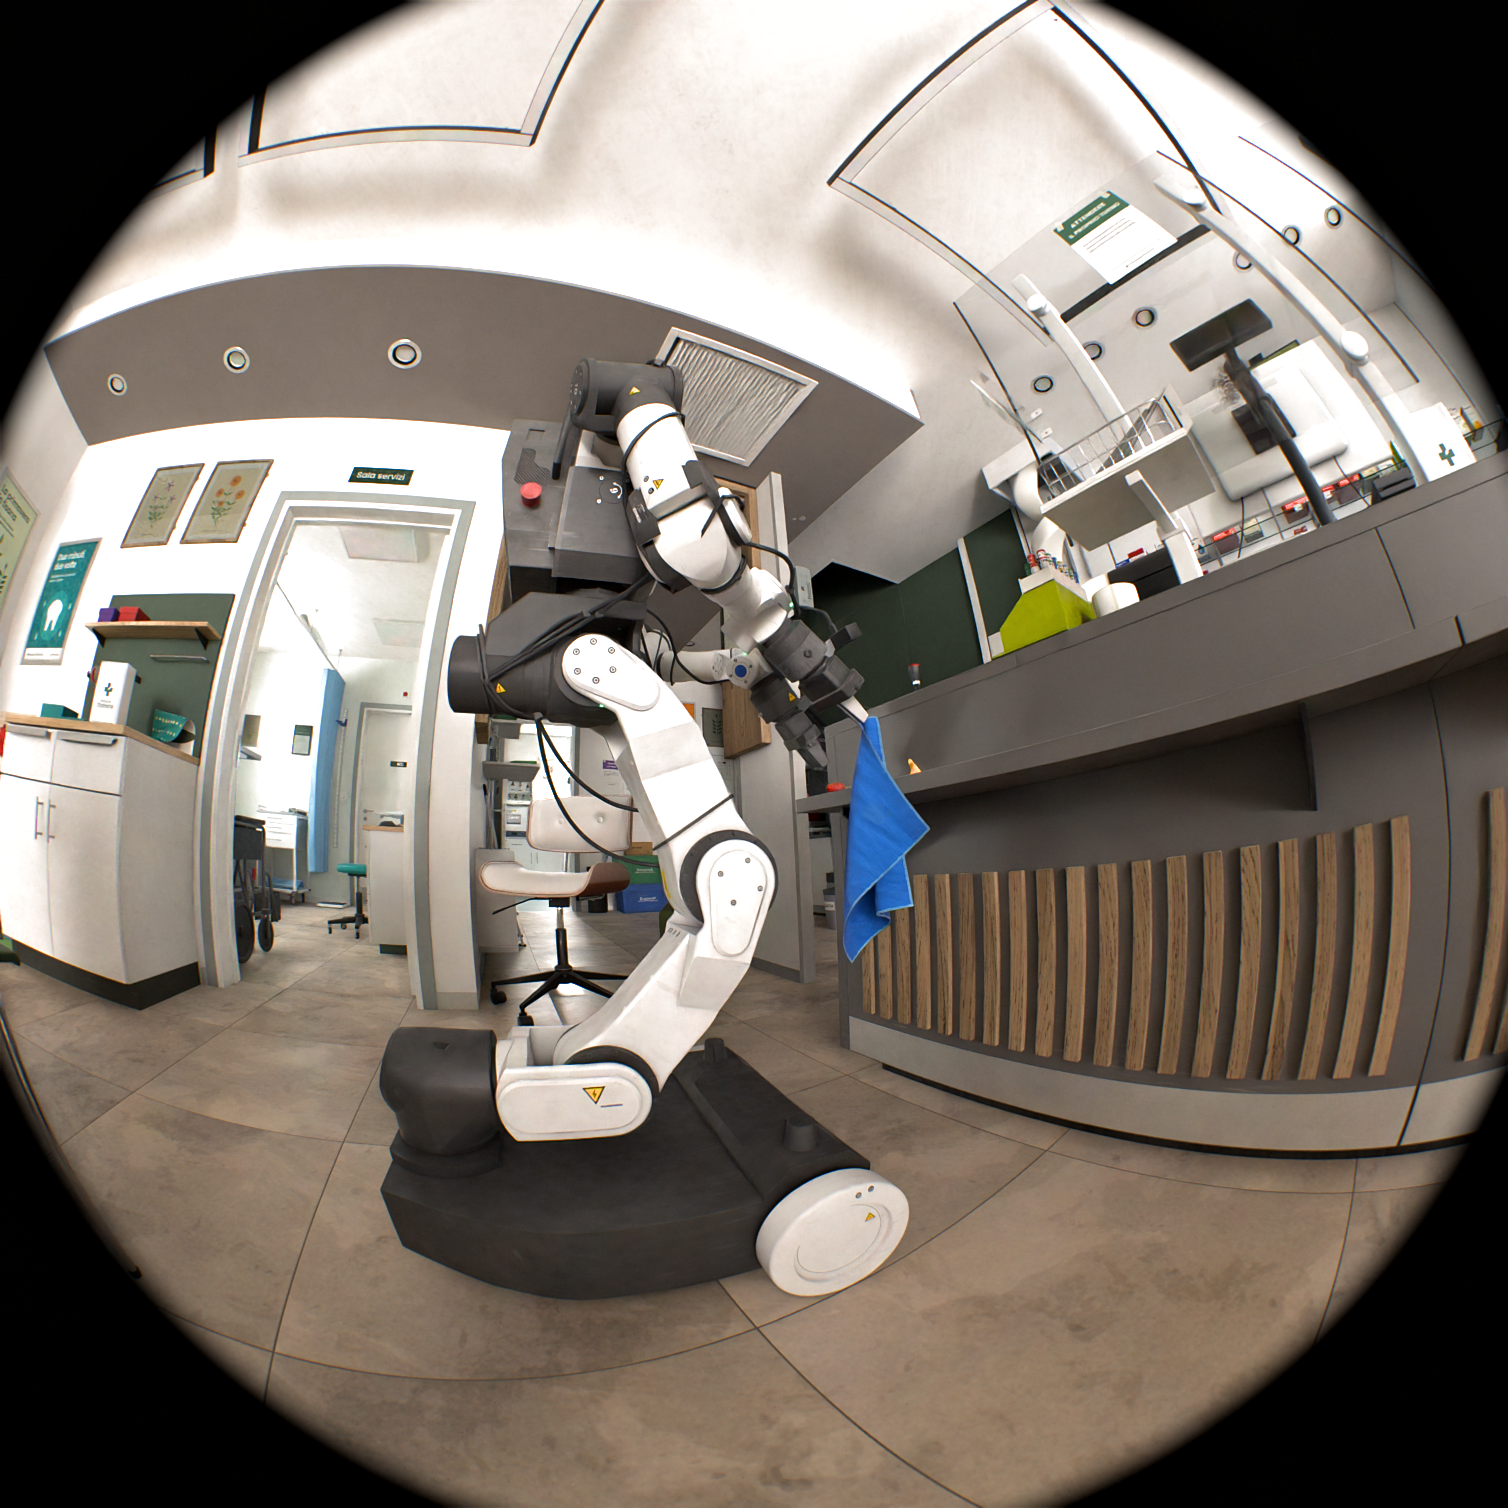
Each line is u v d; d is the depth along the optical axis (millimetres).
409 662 4734
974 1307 293
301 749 3928
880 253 1438
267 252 618
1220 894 465
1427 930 162
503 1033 1361
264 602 1445
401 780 4584
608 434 618
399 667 4666
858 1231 417
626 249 1385
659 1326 311
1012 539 3300
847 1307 341
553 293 1351
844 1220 416
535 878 1713
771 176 1074
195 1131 305
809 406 2145
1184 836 537
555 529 650
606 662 655
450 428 1919
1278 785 411
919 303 1696
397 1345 154
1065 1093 618
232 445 1256
